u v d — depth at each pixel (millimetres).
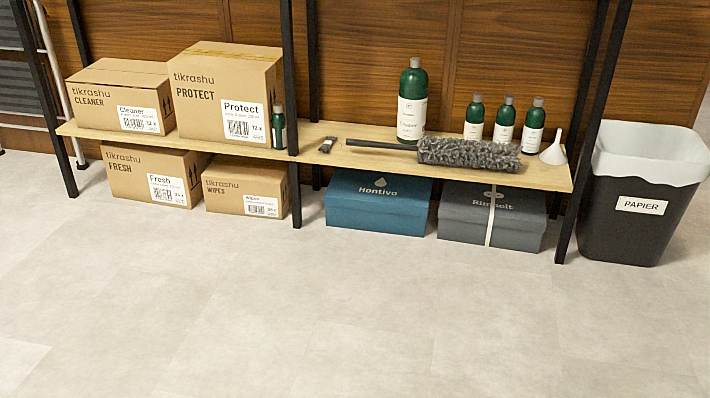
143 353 1371
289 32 1470
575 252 1711
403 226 1760
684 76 1572
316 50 1737
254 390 1282
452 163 1595
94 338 1411
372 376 1316
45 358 1356
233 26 1780
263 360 1355
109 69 1806
